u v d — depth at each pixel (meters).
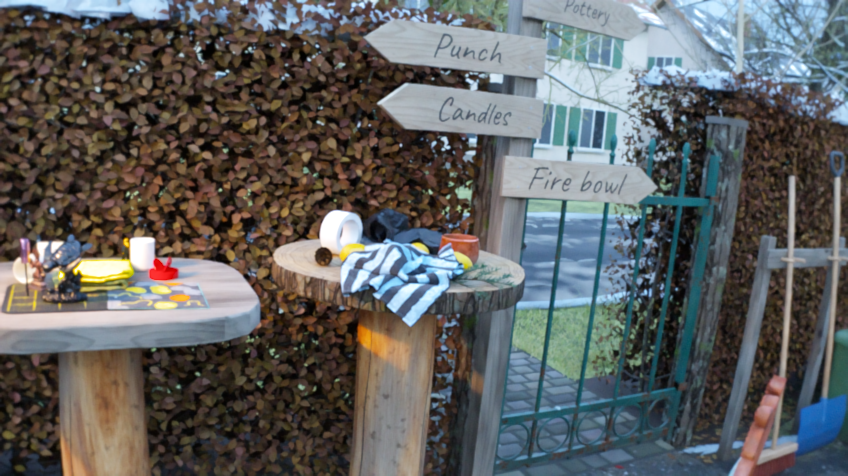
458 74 2.257
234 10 1.863
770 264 2.696
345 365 2.320
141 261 1.534
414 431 1.733
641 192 2.172
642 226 2.657
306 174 2.199
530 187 2.068
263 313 2.172
